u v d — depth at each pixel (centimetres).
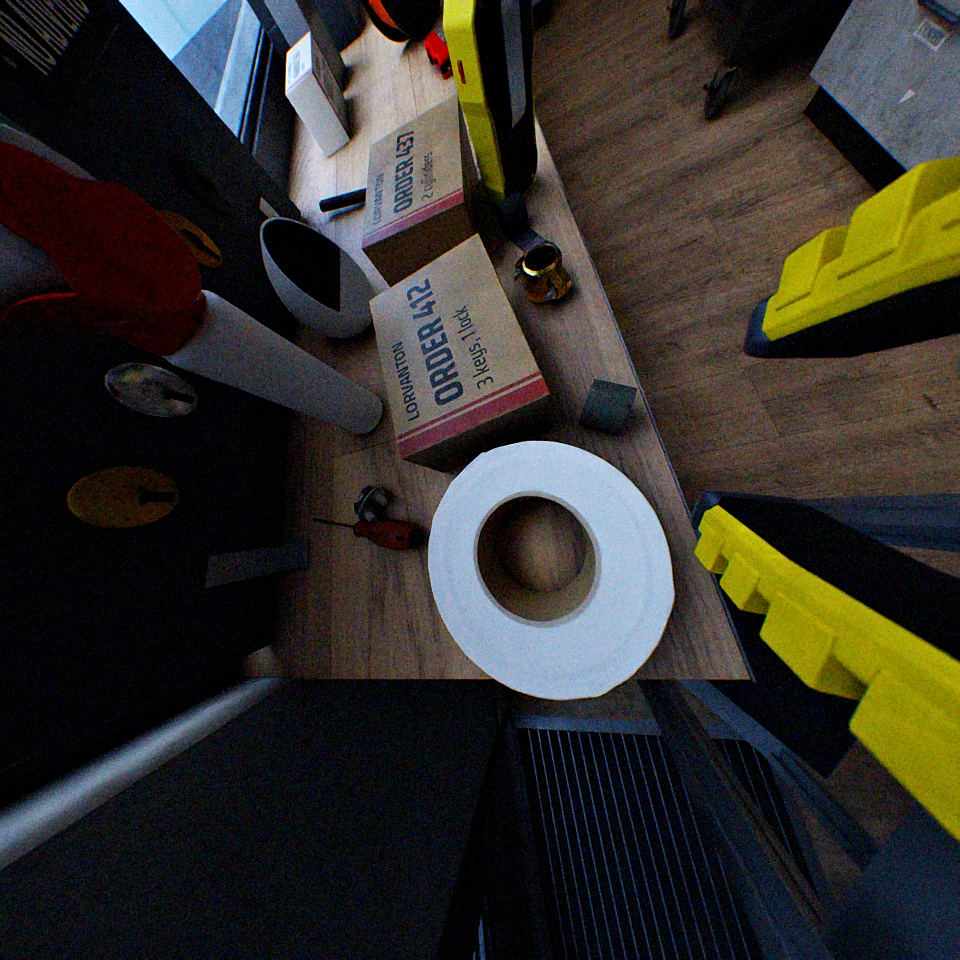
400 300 20.6
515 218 25.4
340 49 54.1
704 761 23.8
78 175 8.7
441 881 35.3
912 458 58.1
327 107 40.3
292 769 22.1
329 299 25.6
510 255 26.9
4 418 14.9
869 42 64.3
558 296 22.5
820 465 62.9
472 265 18.9
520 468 15.9
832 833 35.3
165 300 10.5
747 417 69.8
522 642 13.8
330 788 24.6
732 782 22.9
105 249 9.0
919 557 54.6
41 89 18.9
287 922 19.6
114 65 23.6
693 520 6.7
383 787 30.1
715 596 15.6
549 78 127.2
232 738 19.0
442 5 44.5
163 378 21.4
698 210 87.4
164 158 25.7
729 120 91.2
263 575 25.6
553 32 134.4
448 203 21.4
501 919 48.7
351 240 37.1
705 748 25.0
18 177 7.6
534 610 15.3
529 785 66.7
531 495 15.3
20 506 14.8
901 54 60.1
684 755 25.7
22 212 7.7
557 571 18.7
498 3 17.1
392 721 33.6
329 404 21.5
